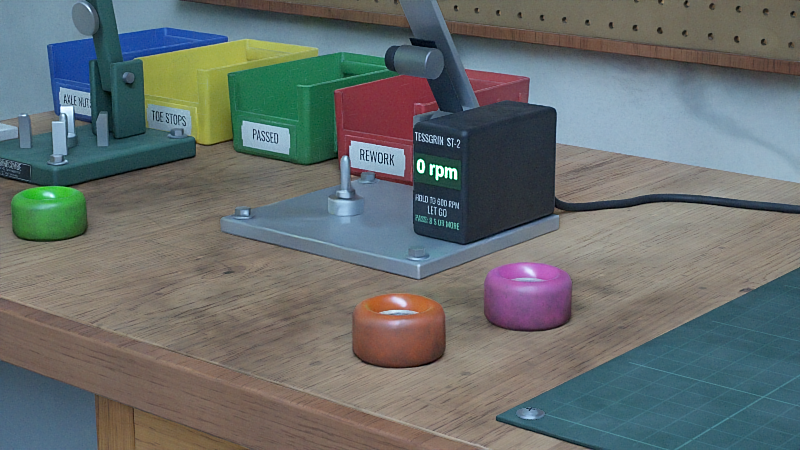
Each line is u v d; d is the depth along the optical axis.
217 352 1.003
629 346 1.013
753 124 1.442
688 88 1.477
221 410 0.964
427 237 1.209
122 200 1.363
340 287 1.131
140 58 1.606
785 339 1.016
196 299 1.105
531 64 1.582
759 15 1.390
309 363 0.984
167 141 1.492
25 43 2.081
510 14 1.557
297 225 1.242
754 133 1.443
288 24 1.779
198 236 1.256
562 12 1.518
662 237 1.253
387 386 0.947
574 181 1.427
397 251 1.174
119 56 1.493
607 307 1.088
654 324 1.054
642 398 0.920
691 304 1.094
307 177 1.442
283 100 1.582
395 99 1.507
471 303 1.096
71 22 2.014
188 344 1.017
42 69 2.069
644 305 1.092
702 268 1.174
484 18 1.577
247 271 1.167
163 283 1.140
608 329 1.045
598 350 1.006
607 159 1.509
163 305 1.092
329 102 1.485
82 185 1.414
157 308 1.086
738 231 1.270
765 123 1.435
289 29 1.779
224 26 1.843
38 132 1.625
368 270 1.170
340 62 1.639
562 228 1.278
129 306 1.090
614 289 1.126
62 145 1.434
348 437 0.900
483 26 1.575
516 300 1.034
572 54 1.550
